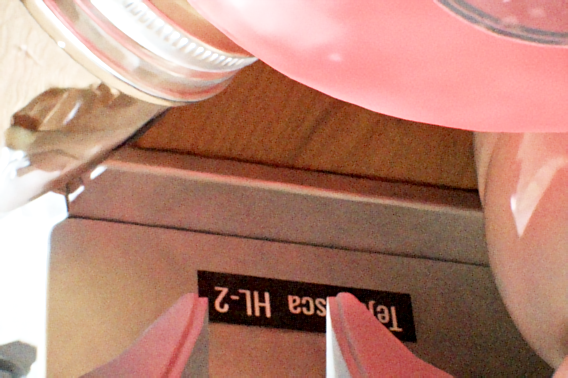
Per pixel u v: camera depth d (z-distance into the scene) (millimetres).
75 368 419
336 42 247
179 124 437
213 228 458
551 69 250
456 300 468
